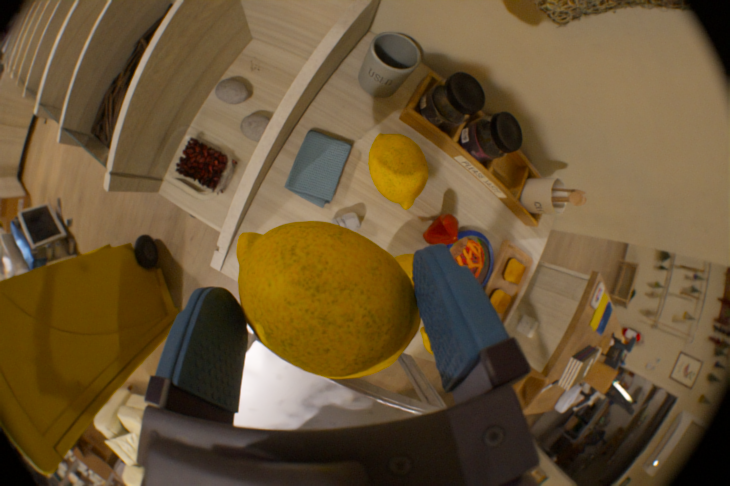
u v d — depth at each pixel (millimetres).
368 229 335
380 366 90
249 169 260
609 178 236
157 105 271
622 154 176
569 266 1752
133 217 1010
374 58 224
